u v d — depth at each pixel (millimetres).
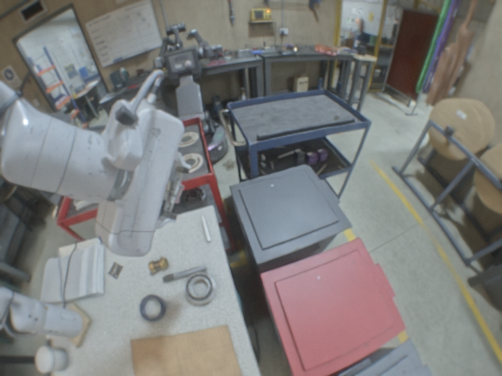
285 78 2591
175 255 569
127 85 1699
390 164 1789
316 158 1176
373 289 500
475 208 1139
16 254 1464
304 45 2192
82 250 581
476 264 926
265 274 599
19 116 85
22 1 731
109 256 578
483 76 736
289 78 2603
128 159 139
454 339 668
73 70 3209
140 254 229
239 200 802
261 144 802
